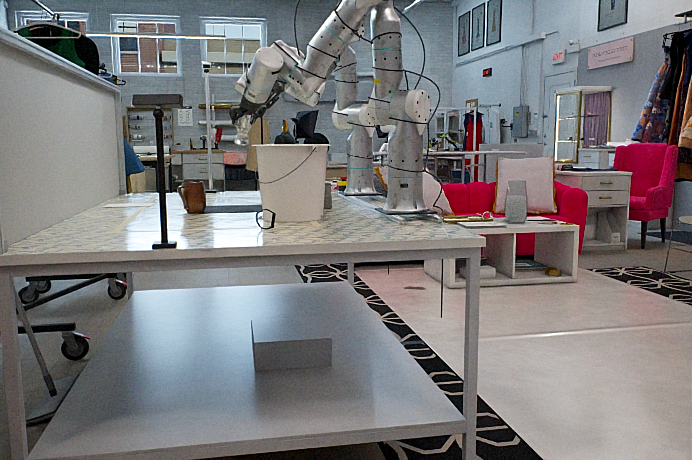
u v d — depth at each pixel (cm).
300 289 344.3
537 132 1030.0
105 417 184.4
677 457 203.1
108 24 1260.6
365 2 202.1
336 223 206.0
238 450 169.9
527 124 1067.9
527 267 472.9
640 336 329.0
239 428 176.8
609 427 224.7
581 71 906.1
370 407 190.2
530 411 238.4
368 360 231.3
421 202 217.3
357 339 256.1
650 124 667.8
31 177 185.5
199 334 264.2
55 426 178.8
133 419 183.0
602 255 564.2
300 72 213.0
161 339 257.7
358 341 253.5
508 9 1128.6
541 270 476.4
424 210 217.0
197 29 1294.8
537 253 505.1
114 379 214.2
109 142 307.7
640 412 236.9
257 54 205.9
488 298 410.9
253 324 241.4
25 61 183.4
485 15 1227.0
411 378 213.4
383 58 211.7
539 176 565.2
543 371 279.9
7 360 155.4
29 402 250.2
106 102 303.4
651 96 664.0
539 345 315.7
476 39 1271.2
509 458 202.6
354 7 204.0
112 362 230.9
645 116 664.8
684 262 529.4
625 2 798.5
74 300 413.5
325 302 315.9
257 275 488.2
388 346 247.1
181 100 155.7
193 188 234.2
